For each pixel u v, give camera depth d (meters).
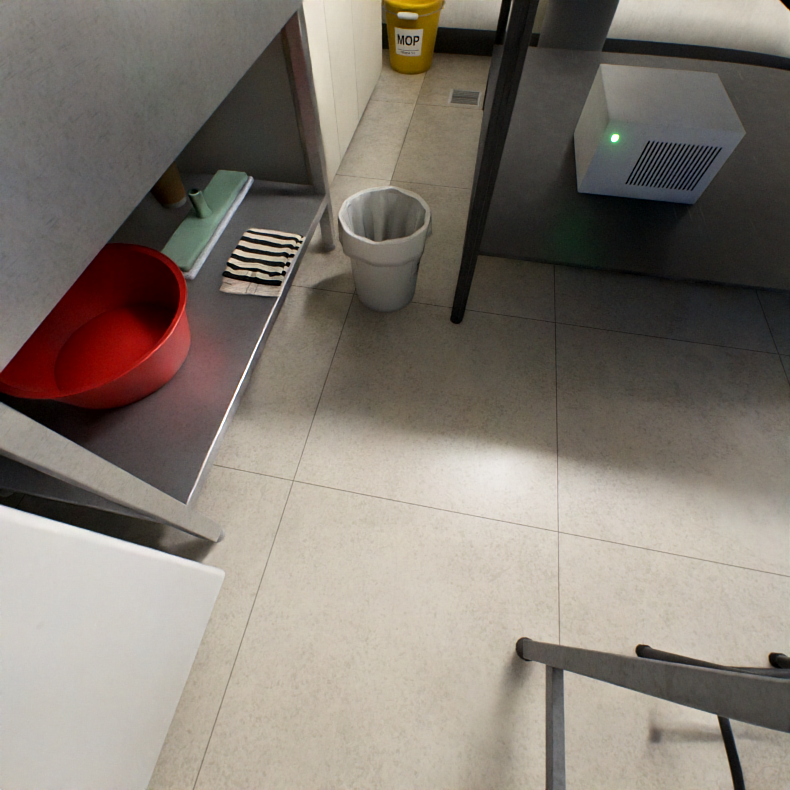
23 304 0.343
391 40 1.815
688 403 0.989
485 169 0.738
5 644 0.343
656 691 0.351
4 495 0.884
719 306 1.147
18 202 0.326
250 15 0.595
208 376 0.806
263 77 0.933
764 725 0.247
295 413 0.988
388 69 1.927
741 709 0.265
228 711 0.694
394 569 0.807
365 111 1.728
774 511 0.855
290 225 1.040
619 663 0.412
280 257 0.940
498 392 1.012
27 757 0.382
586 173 1.004
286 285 0.941
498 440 0.946
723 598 0.773
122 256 0.825
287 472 0.912
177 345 0.762
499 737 0.672
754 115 1.237
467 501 0.874
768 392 1.003
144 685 0.558
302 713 0.692
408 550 0.825
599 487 0.886
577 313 1.140
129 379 0.695
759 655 0.726
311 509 0.869
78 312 0.860
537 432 0.955
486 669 0.720
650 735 0.671
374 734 0.676
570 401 0.996
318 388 1.023
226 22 0.544
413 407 0.993
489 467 0.912
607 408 0.985
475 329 1.114
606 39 1.847
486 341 1.093
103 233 0.409
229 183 1.086
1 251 0.320
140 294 0.888
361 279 1.059
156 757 0.622
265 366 1.060
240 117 1.024
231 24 0.555
